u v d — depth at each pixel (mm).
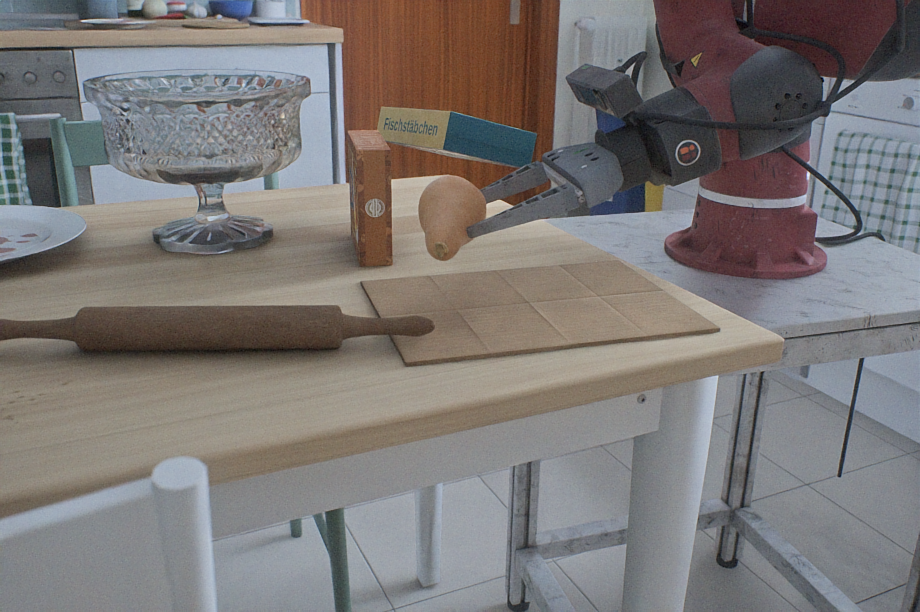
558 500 1849
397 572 1616
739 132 786
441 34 3412
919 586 1179
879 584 1606
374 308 829
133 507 379
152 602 399
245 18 2702
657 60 3604
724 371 761
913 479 1951
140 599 395
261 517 669
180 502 380
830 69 900
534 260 984
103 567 380
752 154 814
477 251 1013
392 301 840
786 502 1856
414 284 888
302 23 2616
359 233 938
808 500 1865
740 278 1063
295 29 2479
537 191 3700
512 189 859
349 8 3224
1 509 524
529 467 1424
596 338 761
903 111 1939
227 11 2778
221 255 983
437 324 786
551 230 1104
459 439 727
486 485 1900
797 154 1057
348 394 660
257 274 922
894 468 1995
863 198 1997
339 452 616
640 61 791
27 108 2250
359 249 945
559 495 1867
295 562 1639
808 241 1100
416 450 712
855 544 1720
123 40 2295
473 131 1005
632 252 1158
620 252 1157
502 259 986
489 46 3517
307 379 683
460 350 731
